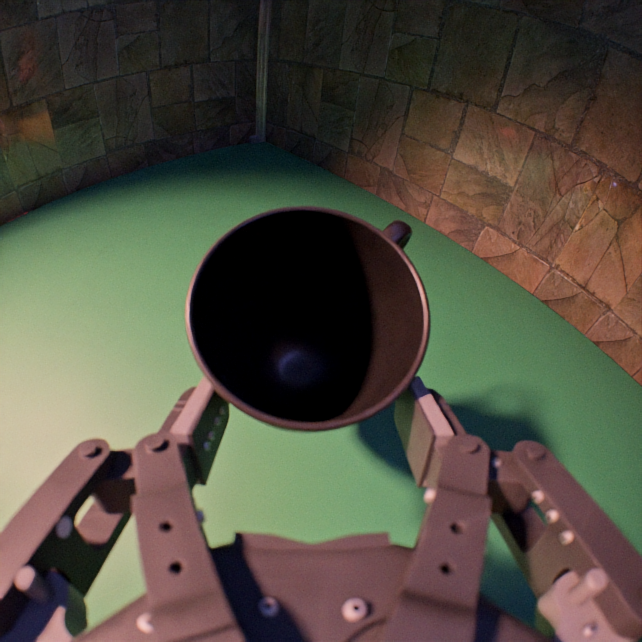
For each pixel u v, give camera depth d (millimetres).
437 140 408
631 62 162
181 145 602
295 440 235
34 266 339
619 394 286
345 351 184
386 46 379
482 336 332
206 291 111
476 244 441
